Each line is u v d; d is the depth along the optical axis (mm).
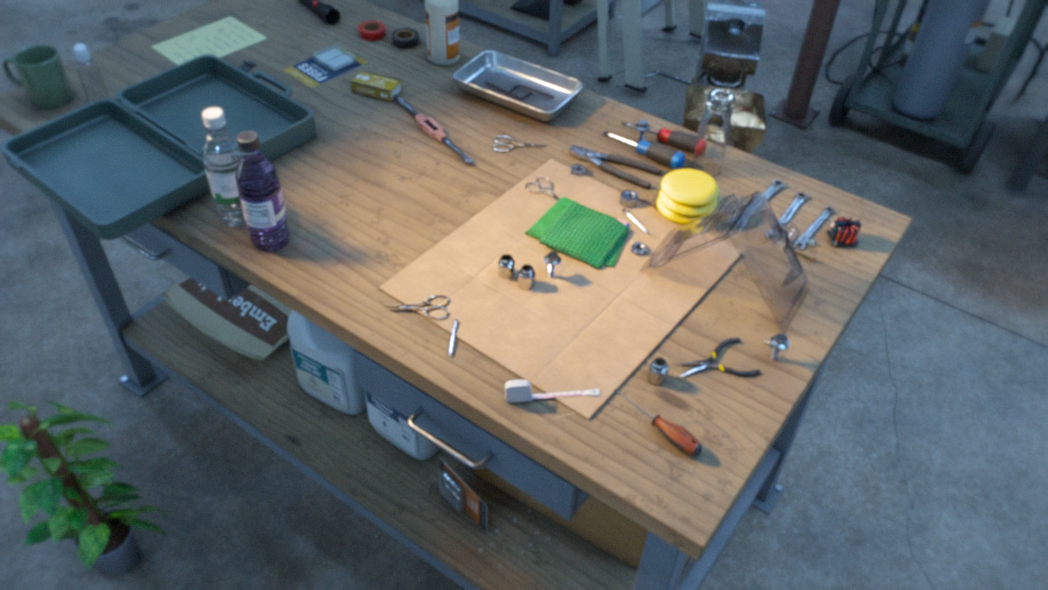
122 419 2213
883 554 2002
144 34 1902
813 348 1289
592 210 1461
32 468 1624
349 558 1956
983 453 2215
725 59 2694
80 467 1657
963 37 2836
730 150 1650
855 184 3023
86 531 1768
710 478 1120
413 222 1471
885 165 3109
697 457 1143
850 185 3018
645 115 1729
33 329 2424
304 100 1732
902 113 3092
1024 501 2116
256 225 1363
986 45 3282
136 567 1925
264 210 1343
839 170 3079
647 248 1423
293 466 2127
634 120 1715
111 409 2234
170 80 1716
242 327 2050
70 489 1696
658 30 3786
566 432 1166
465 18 3813
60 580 1899
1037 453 2220
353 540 1988
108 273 2026
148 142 1586
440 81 1798
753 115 2496
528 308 1326
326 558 1954
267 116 1675
